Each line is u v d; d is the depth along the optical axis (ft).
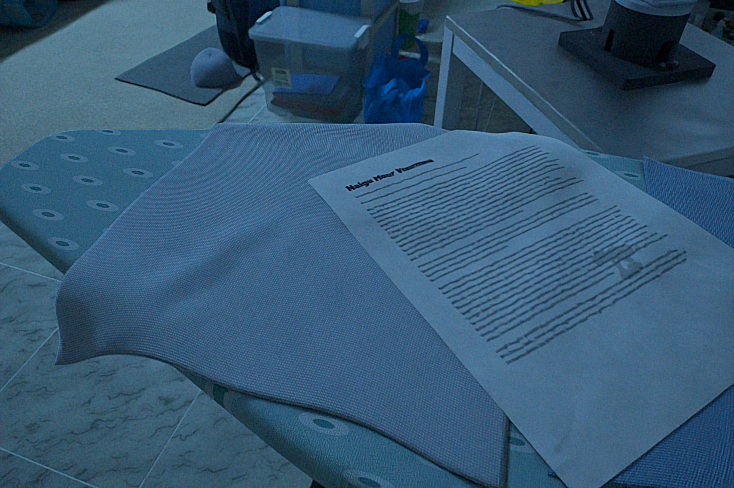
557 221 1.267
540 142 1.510
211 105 7.256
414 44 8.778
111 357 4.364
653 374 0.968
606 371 0.970
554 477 0.834
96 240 1.199
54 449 3.791
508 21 2.600
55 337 4.493
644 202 1.325
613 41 2.205
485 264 1.162
